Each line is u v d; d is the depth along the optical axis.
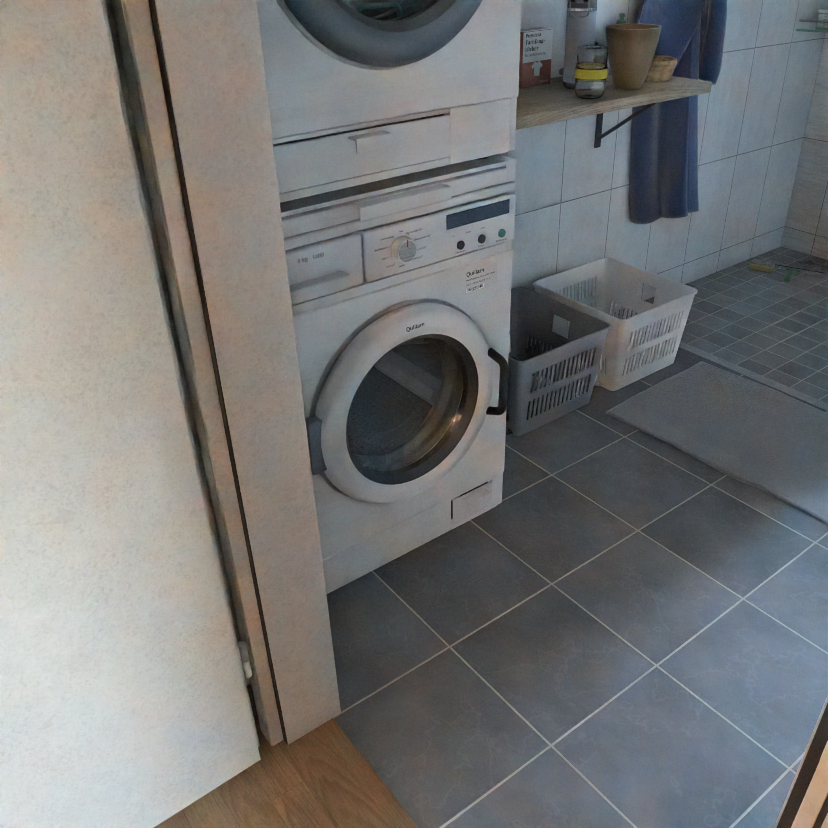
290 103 1.224
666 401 2.440
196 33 0.837
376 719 1.488
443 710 1.501
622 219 2.820
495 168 1.535
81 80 0.786
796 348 2.721
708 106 2.853
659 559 1.842
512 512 2.008
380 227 1.428
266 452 1.132
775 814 1.297
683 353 2.723
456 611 1.721
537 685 1.544
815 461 2.145
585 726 1.460
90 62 0.784
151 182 0.916
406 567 1.845
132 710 1.170
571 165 2.549
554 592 1.761
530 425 2.311
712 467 2.148
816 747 0.412
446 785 1.366
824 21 2.918
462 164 1.529
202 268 0.955
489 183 1.528
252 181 0.947
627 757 1.401
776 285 3.200
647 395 2.467
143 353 0.951
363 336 1.479
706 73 2.554
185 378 1.116
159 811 1.297
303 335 1.423
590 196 2.666
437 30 1.275
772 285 3.201
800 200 3.443
